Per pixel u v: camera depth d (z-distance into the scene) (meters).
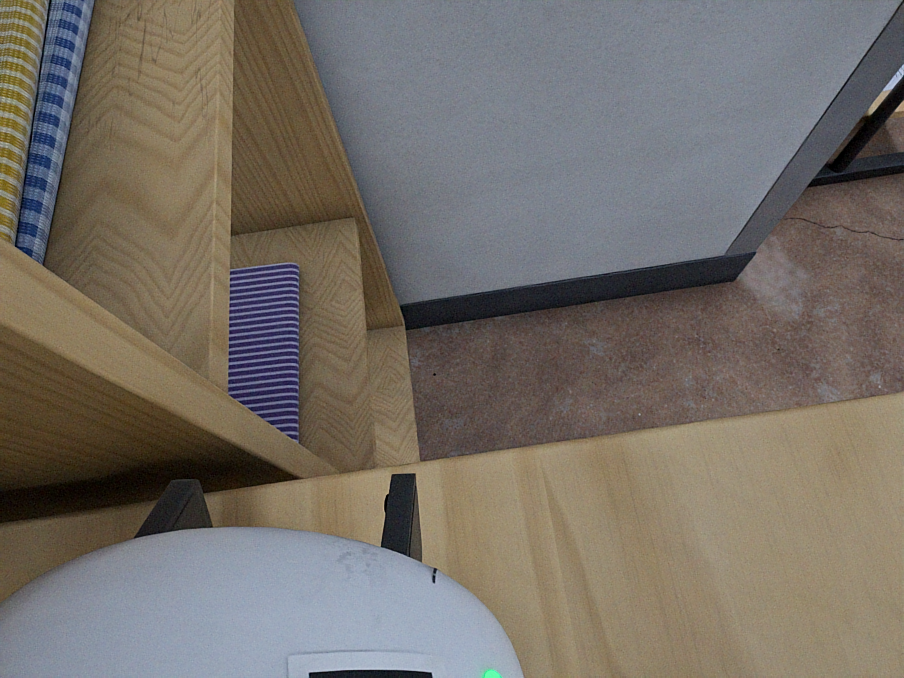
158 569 0.064
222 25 0.313
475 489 0.209
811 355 0.994
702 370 0.998
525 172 0.700
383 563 0.070
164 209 0.266
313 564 0.066
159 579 0.063
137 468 0.232
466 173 0.688
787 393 0.973
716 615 0.188
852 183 1.114
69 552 0.211
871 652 0.181
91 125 0.289
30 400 0.154
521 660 0.188
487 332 1.054
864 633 0.183
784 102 0.647
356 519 0.208
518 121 0.620
